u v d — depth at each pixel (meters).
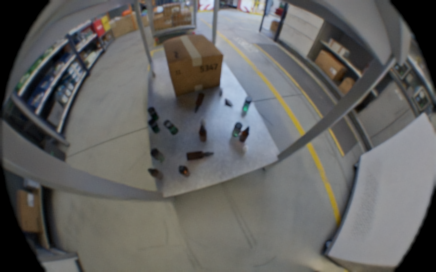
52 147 0.497
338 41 1.139
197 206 0.680
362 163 0.691
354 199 0.560
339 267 0.394
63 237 0.315
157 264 0.473
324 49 1.312
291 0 0.210
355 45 0.886
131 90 1.062
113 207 0.599
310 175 0.800
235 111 0.717
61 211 0.433
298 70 1.442
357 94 0.179
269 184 0.764
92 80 1.175
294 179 0.784
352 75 1.198
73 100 1.000
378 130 0.729
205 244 0.577
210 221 0.645
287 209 0.690
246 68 1.301
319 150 0.901
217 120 0.681
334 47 1.010
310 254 0.520
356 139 1.003
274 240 0.595
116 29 1.853
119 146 0.798
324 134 0.982
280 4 4.600
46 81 0.411
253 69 1.306
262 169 0.807
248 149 0.619
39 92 0.337
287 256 0.534
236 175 0.559
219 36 1.748
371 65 0.115
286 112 1.048
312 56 1.438
